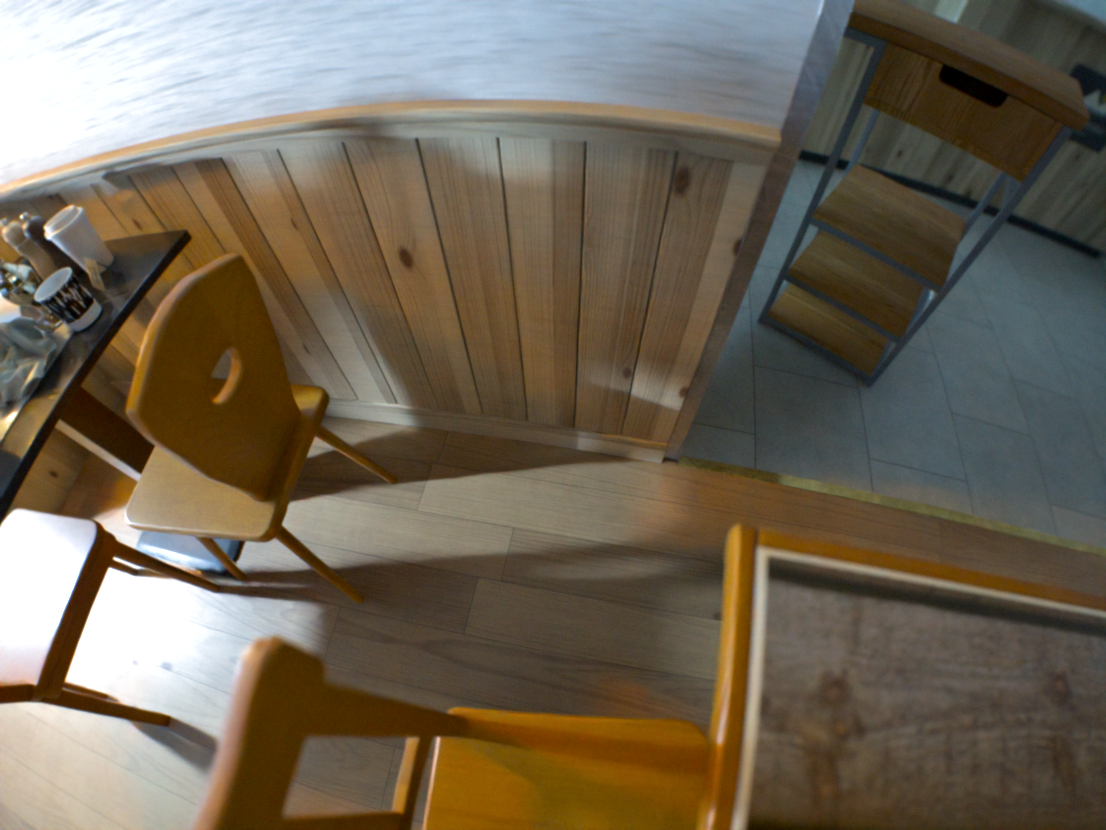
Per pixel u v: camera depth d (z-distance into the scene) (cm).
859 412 141.3
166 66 49.2
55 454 131.7
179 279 94.0
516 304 91.7
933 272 103.3
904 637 39.9
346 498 133.7
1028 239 190.0
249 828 27.9
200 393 57.7
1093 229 173.3
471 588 122.3
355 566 125.5
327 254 84.1
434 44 47.9
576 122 53.4
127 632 118.9
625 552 124.9
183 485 85.1
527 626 118.0
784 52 41.5
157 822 98.4
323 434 101.8
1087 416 141.2
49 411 57.7
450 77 52.1
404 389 125.6
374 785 103.6
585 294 84.8
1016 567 118.5
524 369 109.2
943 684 37.9
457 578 123.4
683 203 63.4
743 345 152.7
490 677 113.4
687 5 39.4
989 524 124.2
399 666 114.8
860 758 36.0
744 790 35.9
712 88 47.9
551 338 97.8
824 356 150.8
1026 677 37.4
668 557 124.0
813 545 44.2
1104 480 129.6
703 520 127.8
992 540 122.3
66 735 106.4
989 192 103.4
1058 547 120.3
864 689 38.3
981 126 69.5
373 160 64.2
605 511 129.6
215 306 55.8
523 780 63.9
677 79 47.9
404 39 47.4
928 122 76.7
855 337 146.3
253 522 81.2
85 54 45.3
